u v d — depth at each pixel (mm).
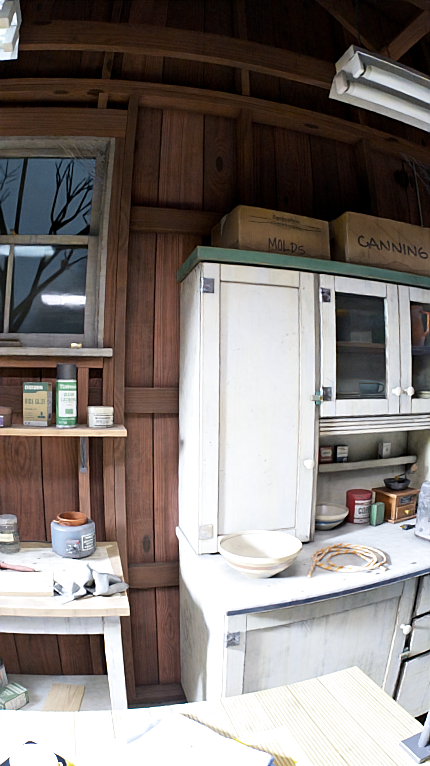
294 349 1345
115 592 1071
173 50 1360
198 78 1703
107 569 1240
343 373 1729
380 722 575
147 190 1648
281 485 1331
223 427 1288
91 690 1307
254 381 1312
